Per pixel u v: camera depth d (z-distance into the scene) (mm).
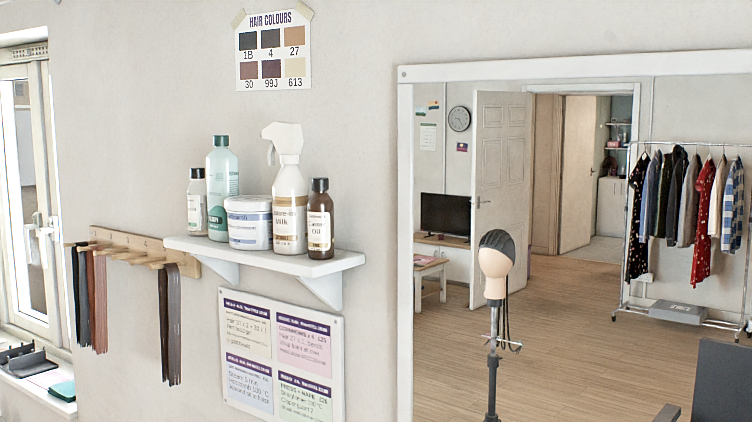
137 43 1469
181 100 1394
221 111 1317
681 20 776
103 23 1547
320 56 1136
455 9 963
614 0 821
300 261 1070
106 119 1588
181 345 1506
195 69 1352
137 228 1560
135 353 1637
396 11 1027
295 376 1257
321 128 1155
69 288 1814
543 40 886
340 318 1169
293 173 1105
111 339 1703
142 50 1461
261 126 1249
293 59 1175
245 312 1326
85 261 1619
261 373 1319
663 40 791
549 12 875
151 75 1450
